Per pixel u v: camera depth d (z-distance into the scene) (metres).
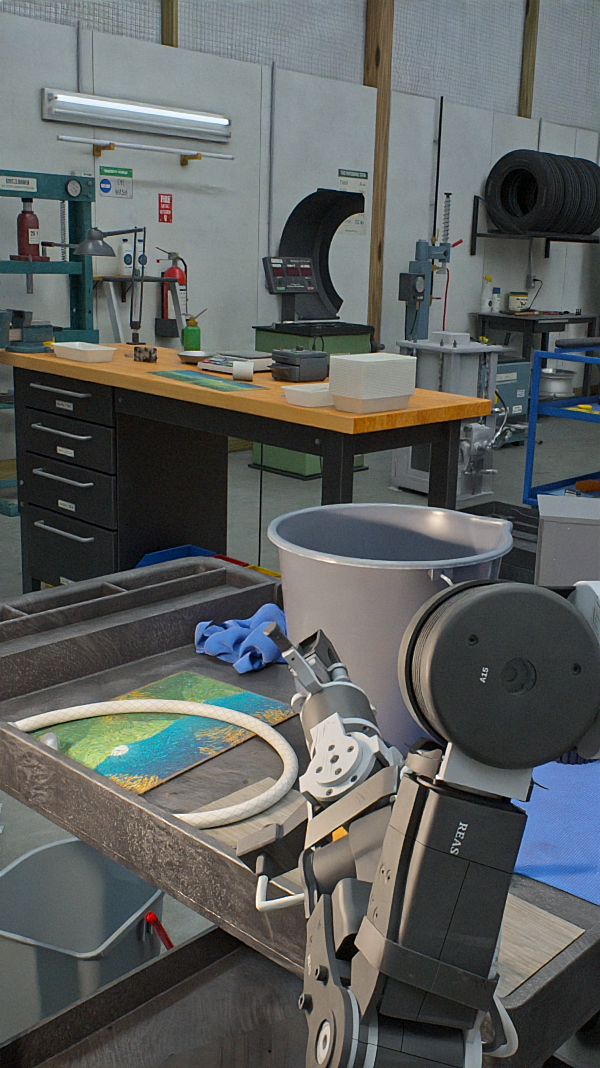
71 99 5.875
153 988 1.852
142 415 3.580
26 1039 1.670
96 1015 1.767
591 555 3.506
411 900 0.602
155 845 1.138
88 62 5.988
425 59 8.191
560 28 9.372
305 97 7.208
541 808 1.311
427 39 8.153
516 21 8.930
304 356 3.540
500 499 6.400
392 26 7.688
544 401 9.041
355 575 1.302
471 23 8.493
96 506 3.803
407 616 1.317
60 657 1.582
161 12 6.412
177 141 6.521
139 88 6.258
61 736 1.424
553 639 0.611
